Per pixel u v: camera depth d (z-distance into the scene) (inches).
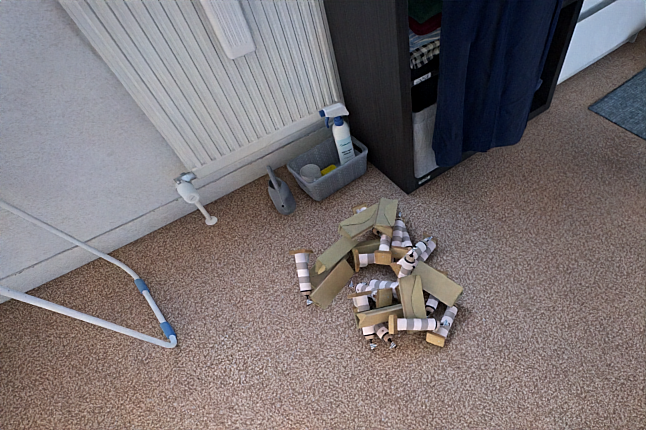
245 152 45.81
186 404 38.06
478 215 49.77
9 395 38.70
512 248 47.15
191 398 38.35
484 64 36.57
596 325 41.99
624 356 40.22
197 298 43.99
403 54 35.30
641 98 60.92
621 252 46.75
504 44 37.17
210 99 39.43
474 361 40.07
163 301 43.83
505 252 46.86
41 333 41.96
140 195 45.18
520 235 48.13
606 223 48.99
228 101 40.79
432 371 39.57
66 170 39.17
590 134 57.32
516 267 45.78
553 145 56.23
